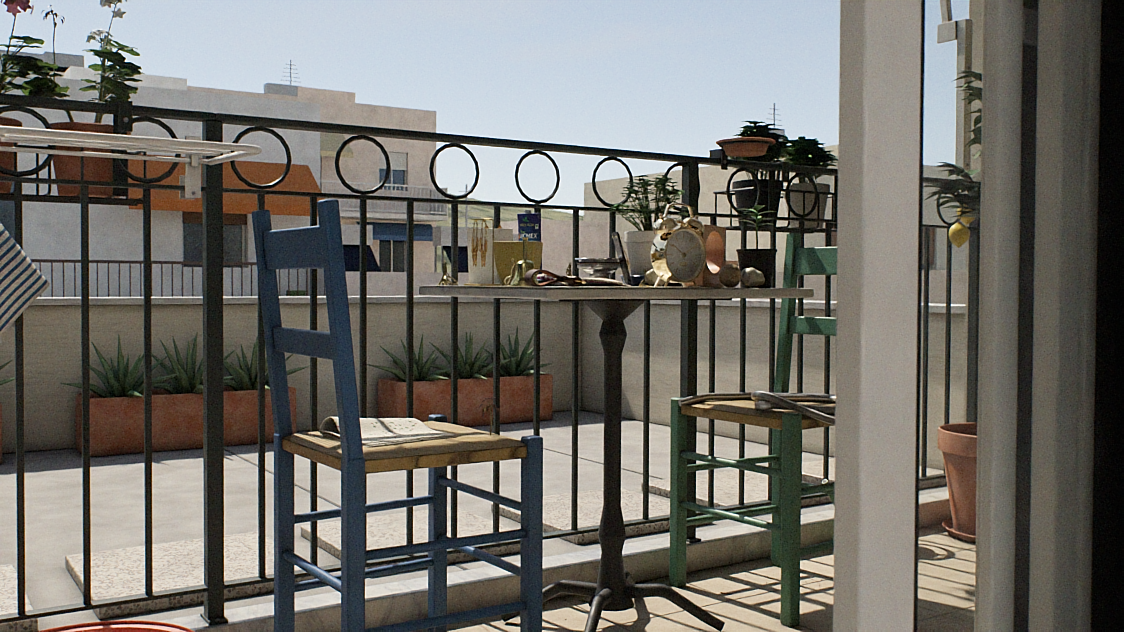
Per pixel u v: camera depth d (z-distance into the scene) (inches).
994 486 37.24
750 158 116.44
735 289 81.13
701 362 202.39
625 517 124.12
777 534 106.79
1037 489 37.04
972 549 114.34
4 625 84.99
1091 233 35.04
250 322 196.07
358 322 207.79
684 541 99.80
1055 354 36.43
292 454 77.57
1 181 72.54
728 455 176.16
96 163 77.70
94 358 181.43
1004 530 37.61
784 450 88.35
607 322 86.66
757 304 187.62
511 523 125.93
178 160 77.38
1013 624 38.05
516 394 214.85
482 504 136.56
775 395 91.11
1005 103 33.46
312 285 84.47
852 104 28.99
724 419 94.46
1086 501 37.00
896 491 29.69
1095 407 37.81
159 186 77.54
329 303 66.45
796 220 113.62
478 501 138.41
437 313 217.25
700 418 202.80
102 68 78.15
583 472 159.82
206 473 80.10
